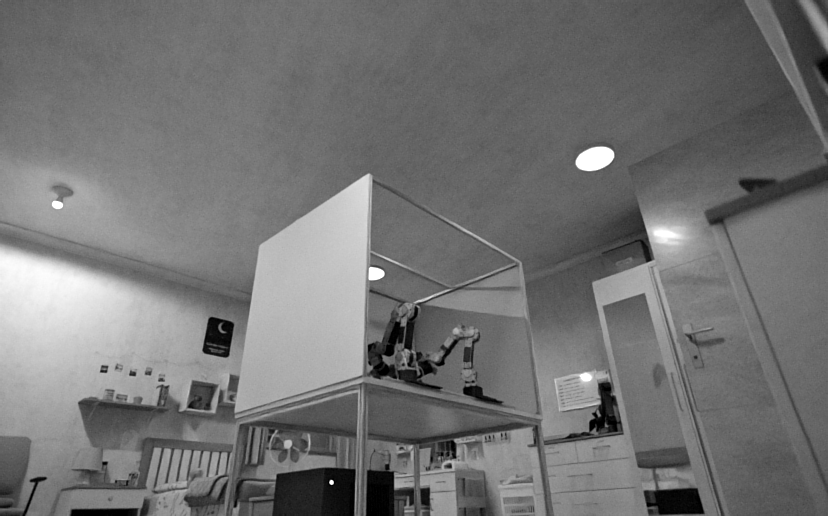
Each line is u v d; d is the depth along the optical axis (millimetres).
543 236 4740
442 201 4176
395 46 2802
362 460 1832
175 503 3609
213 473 4752
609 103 3235
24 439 3842
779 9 519
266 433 5143
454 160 3706
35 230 4396
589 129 3448
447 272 5365
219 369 5197
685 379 3488
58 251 4536
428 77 3006
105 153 3525
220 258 4947
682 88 3137
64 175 3730
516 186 4017
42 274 4382
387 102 3176
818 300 686
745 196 795
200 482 3322
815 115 672
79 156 3546
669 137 3542
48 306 4327
